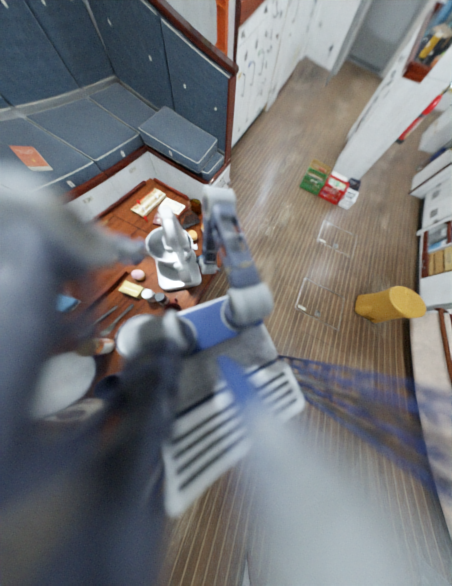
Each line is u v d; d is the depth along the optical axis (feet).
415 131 12.500
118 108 5.612
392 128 7.662
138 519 0.395
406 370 5.855
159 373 0.789
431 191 9.499
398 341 6.233
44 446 0.279
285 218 7.607
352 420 1.132
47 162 4.408
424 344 5.694
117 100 5.717
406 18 13.199
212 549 3.665
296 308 5.949
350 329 6.047
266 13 6.947
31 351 0.295
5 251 0.382
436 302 6.420
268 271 6.320
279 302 5.901
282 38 8.781
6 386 0.261
